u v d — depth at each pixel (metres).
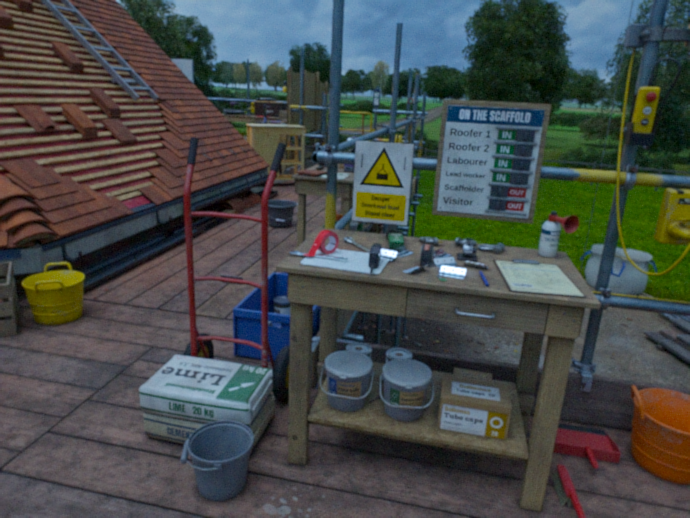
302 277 1.695
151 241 4.559
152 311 3.213
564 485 1.821
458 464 1.988
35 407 2.214
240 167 6.193
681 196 1.857
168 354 2.706
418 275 1.663
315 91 9.920
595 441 2.156
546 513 1.770
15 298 3.014
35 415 2.162
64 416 2.164
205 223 5.374
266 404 2.111
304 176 3.543
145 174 4.629
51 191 3.533
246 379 2.048
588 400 2.248
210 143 5.991
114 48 5.825
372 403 1.971
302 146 7.589
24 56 4.443
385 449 2.054
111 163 4.359
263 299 2.099
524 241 14.924
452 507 1.777
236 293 3.560
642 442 1.992
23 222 3.115
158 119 5.584
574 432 2.209
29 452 1.946
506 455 1.790
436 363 2.356
